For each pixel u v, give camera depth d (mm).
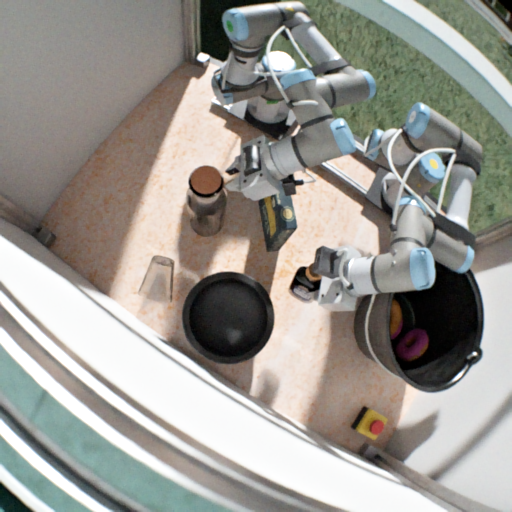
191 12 716
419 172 688
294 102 470
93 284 814
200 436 239
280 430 493
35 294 297
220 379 709
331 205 880
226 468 93
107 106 793
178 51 885
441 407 640
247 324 766
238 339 757
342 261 481
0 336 73
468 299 612
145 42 719
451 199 483
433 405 679
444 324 697
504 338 533
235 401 529
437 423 615
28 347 80
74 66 571
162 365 437
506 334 532
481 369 568
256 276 835
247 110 898
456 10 2798
